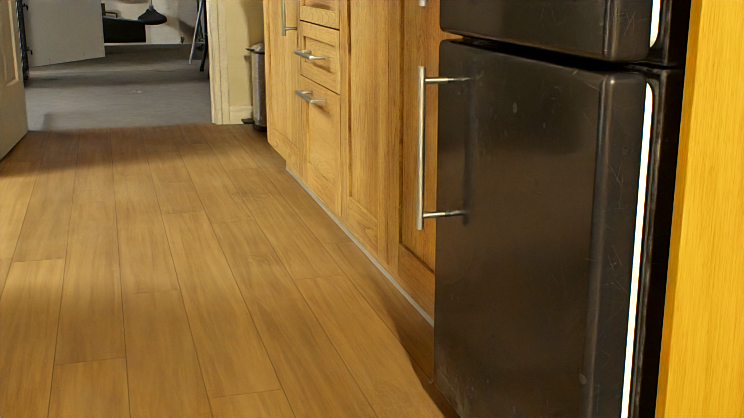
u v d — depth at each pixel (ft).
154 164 10.875
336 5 6.945
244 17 13.359
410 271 5.654
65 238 7.906
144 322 6.032
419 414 4.786
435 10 4.965
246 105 13.679
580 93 3.074
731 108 2.847
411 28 5.374
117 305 6.336
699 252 2.950
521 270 3.632
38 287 6.695
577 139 3.117
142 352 5.562
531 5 3.377
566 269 3.264
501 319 3.862
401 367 5.349
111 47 26.847
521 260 3.625
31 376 5.237
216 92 13.489
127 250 7.569
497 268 3.863
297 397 4.977
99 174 10.353
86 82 18.660
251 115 13.703
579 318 3.197
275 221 8.427
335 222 8.392
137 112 14.784
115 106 15.427
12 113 11.799
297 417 4.756
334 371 5.297
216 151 11.640
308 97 7.546
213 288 6.670
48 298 6.472
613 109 2.947
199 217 8.566
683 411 3.096
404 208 5.761
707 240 2.947
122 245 7.705
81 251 7.544
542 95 3.345
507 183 3.700
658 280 3.164
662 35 2.953
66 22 22.518
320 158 7.992
